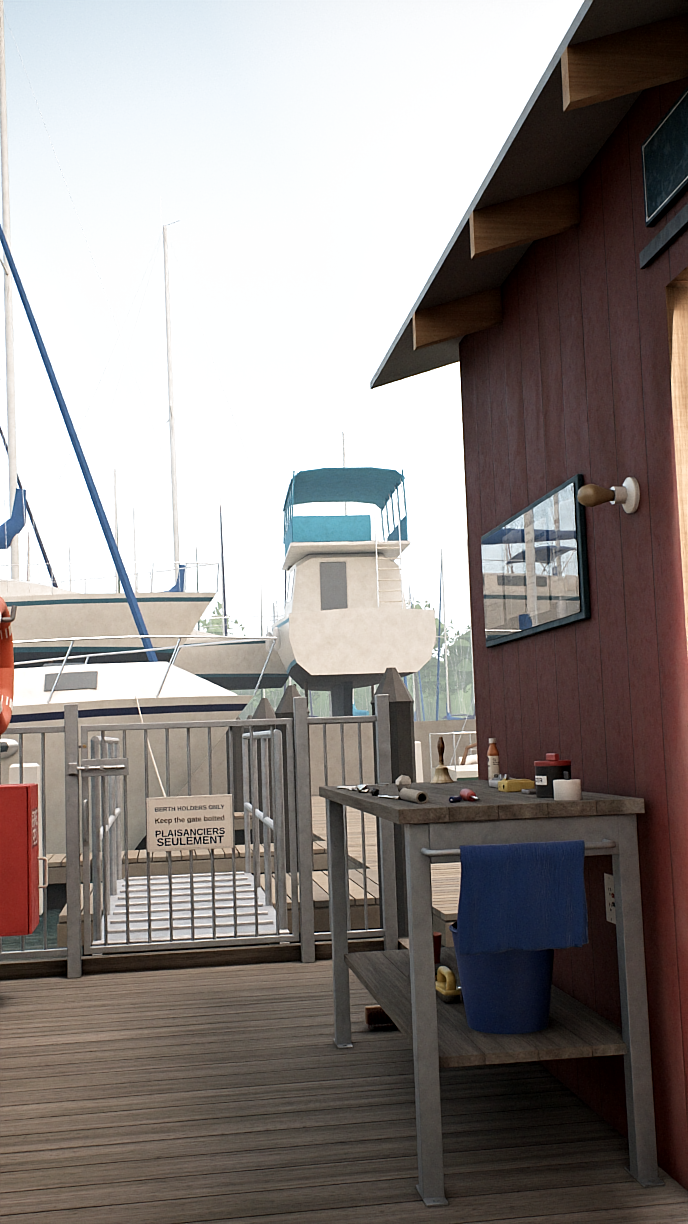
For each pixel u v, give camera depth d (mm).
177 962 5707
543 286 3652
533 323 3757
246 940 5699
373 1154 3079
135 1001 5005
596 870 3307
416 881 2831
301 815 5777
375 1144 3153
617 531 3100
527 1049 2865
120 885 8010
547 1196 2765
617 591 3109
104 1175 3002
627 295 3003
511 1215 2665
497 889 2761
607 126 3030
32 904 4973
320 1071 3857
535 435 3760
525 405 3856
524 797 3133
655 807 2898
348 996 4183
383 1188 2847
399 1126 3290
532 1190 2808
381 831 5828
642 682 2959
